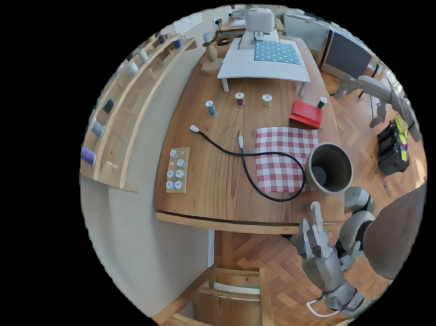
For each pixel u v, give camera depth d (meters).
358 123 1.263
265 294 0.587
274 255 1.033
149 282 0.286
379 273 0.148
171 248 0.487
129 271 0.212
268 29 0.325
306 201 0.377
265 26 0.308
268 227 0.377
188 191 0.390
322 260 0.197
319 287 0.204
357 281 0.908
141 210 0.335
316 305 0.888
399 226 0.152
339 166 0.329
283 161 0.400
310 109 0.425
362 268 0.941
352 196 0.452
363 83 0.179
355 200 0.429
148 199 0.374
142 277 0.262
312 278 0.220
